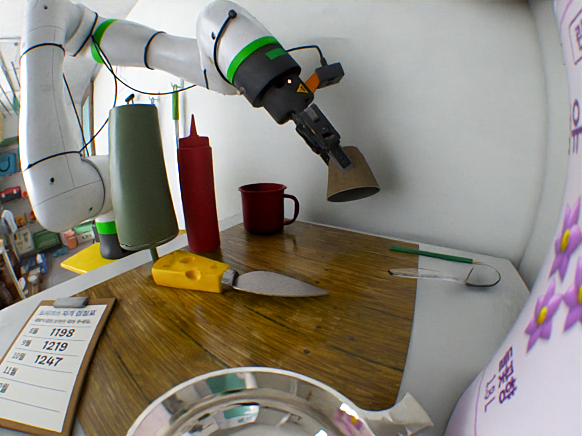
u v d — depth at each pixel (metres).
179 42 0.335
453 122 0.304
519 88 0.210
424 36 0.277
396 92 0.344
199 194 0.285
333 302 0.209
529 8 0.121
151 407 0.066
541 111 0.195
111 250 0.420
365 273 0.257
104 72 1.228
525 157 0.240
